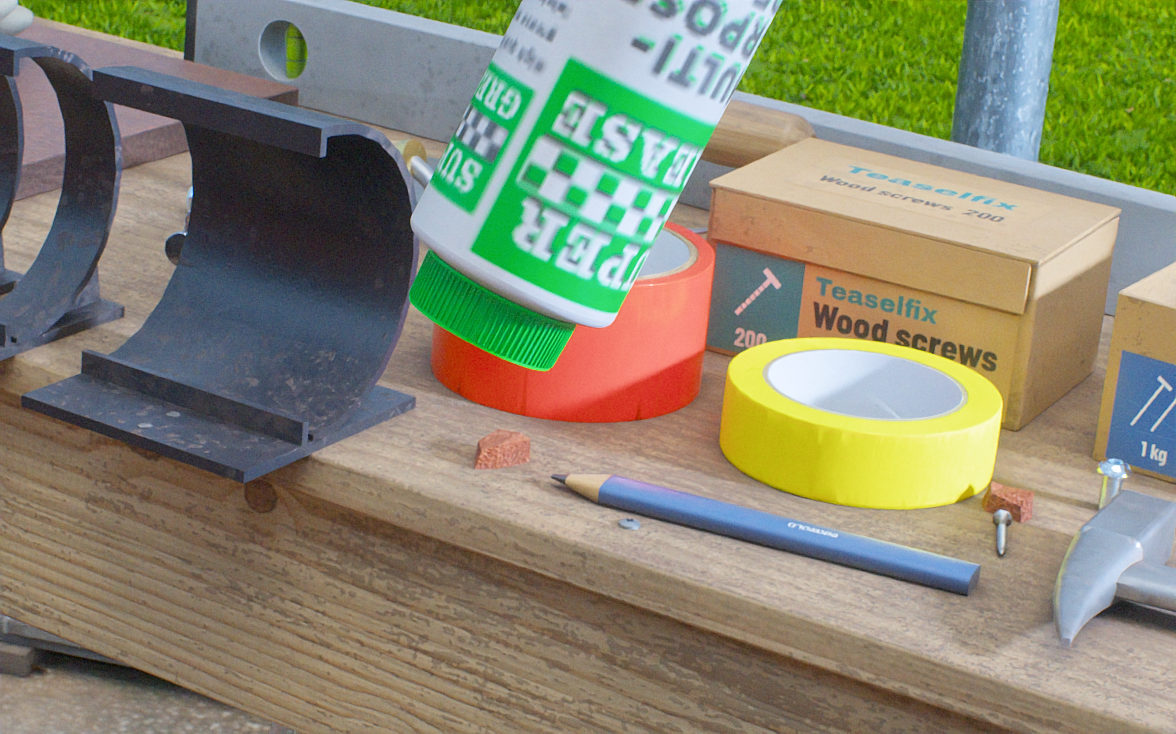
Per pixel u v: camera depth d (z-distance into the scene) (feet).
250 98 3.534
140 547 3.838
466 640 3.579
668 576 3.331
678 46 1.900
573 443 3.688
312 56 5.090
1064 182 4.389
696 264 3.825
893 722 3.277
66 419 3.595
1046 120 50.331
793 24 55.934
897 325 3.918
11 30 4.905
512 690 3.560
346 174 3.656
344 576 3.659
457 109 4.952
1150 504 3.447
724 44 1.916
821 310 3.969
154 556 3.828
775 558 3.394
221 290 3.797
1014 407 3.866
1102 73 54.412
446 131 4.975
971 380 3.750
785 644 3.268
